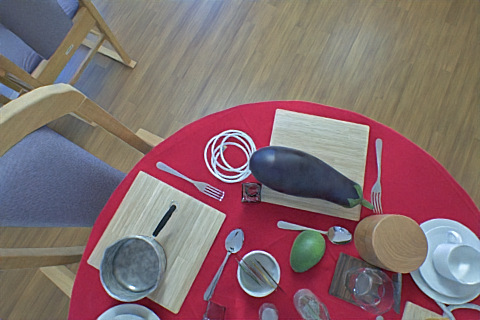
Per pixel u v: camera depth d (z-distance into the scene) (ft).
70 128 5.009
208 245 2.128
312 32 5.401
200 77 5.209
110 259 2.014
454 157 4.822
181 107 5.079
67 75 5.245
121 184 2.277
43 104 1.820
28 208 2.016
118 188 2.269
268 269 2.096
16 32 3.058
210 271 2.121
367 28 5.409
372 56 5.273
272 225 2.193
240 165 2.303
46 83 3.770
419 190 2.242
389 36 5.365
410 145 2.325
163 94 5.140
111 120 2.347
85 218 2.594
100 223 2.207
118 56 5.277
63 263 2.667
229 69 5.241
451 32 5.371
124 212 2.184
